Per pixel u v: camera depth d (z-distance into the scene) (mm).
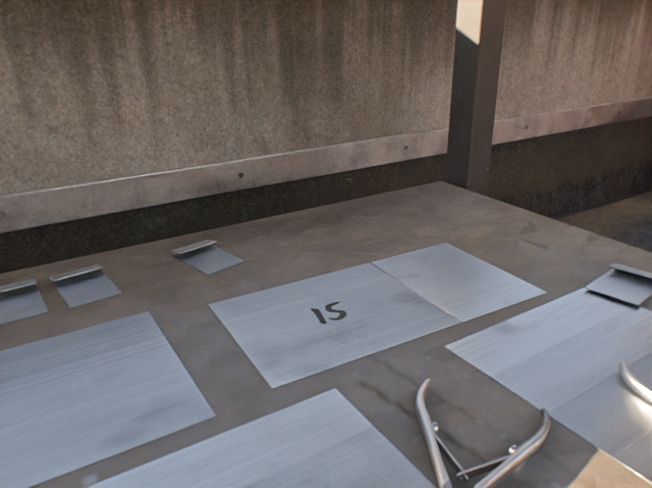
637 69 1218
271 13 746
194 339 386
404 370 350
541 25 1019
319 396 326
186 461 281
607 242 535
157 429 302
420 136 943
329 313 416
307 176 850
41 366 358
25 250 678
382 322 403
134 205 725
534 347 371
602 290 438
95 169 694
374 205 645
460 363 356
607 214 1236
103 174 701
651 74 1252
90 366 357
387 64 871
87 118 670
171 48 694
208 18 706
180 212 766
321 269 488
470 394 327
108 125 685
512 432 298
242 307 426
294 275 477
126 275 482
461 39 661
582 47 1099
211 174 767
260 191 821
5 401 326
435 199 662
